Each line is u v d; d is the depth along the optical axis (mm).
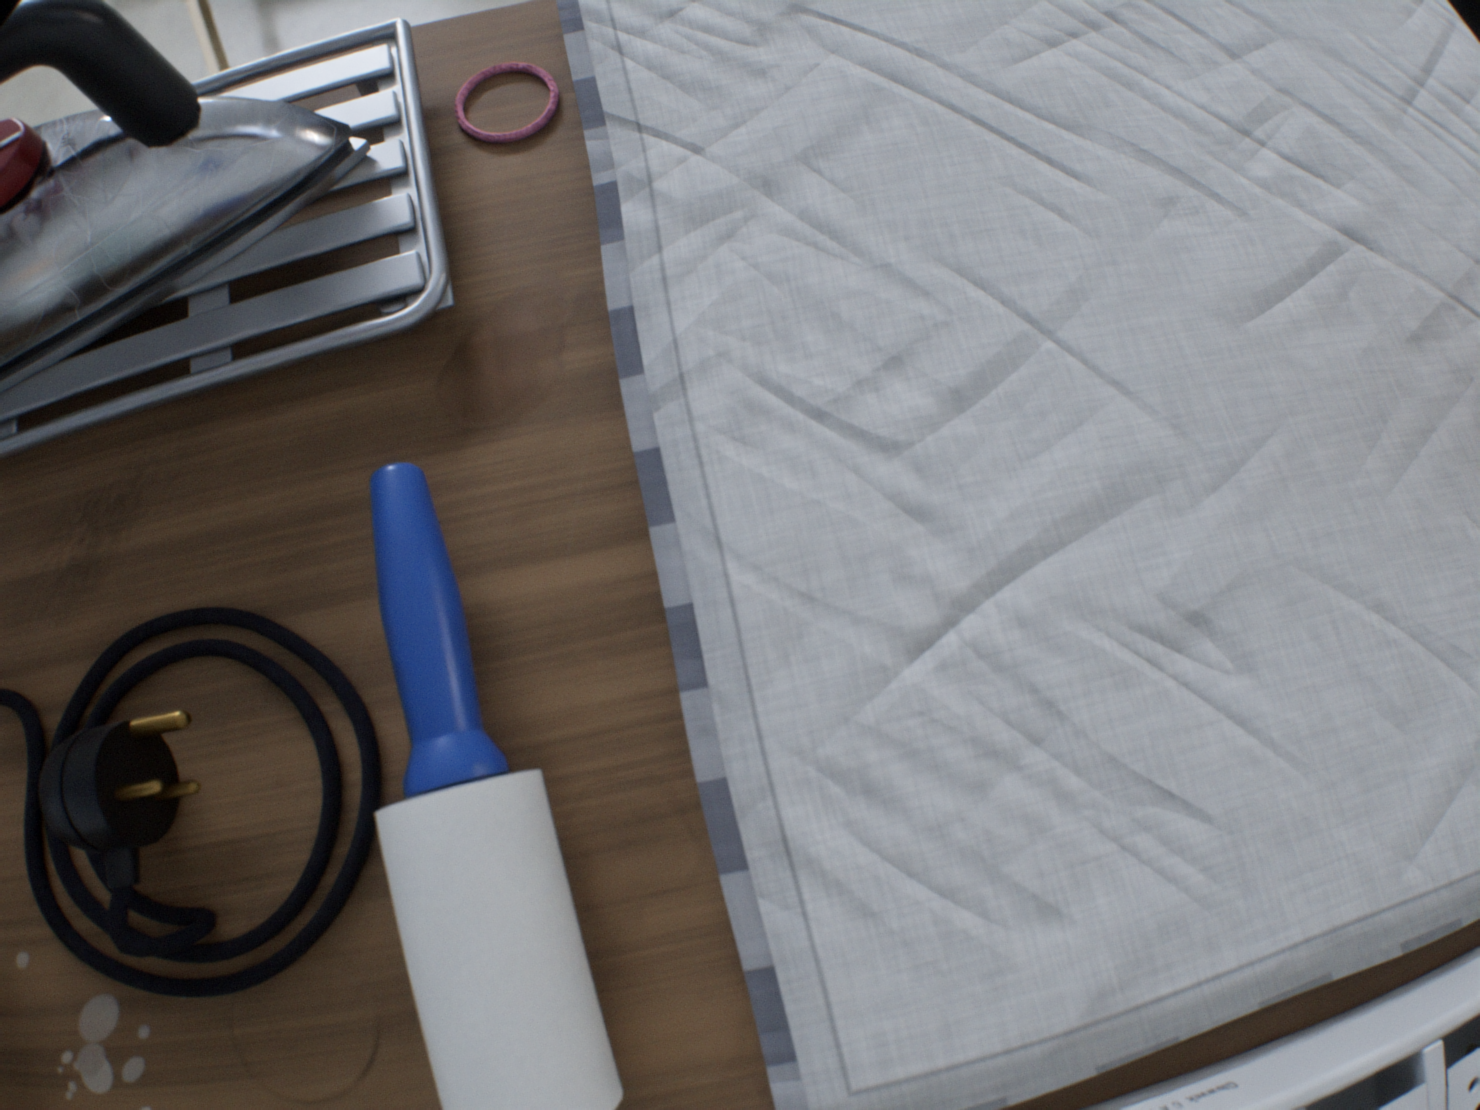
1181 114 317
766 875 241
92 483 293
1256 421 279
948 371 284
